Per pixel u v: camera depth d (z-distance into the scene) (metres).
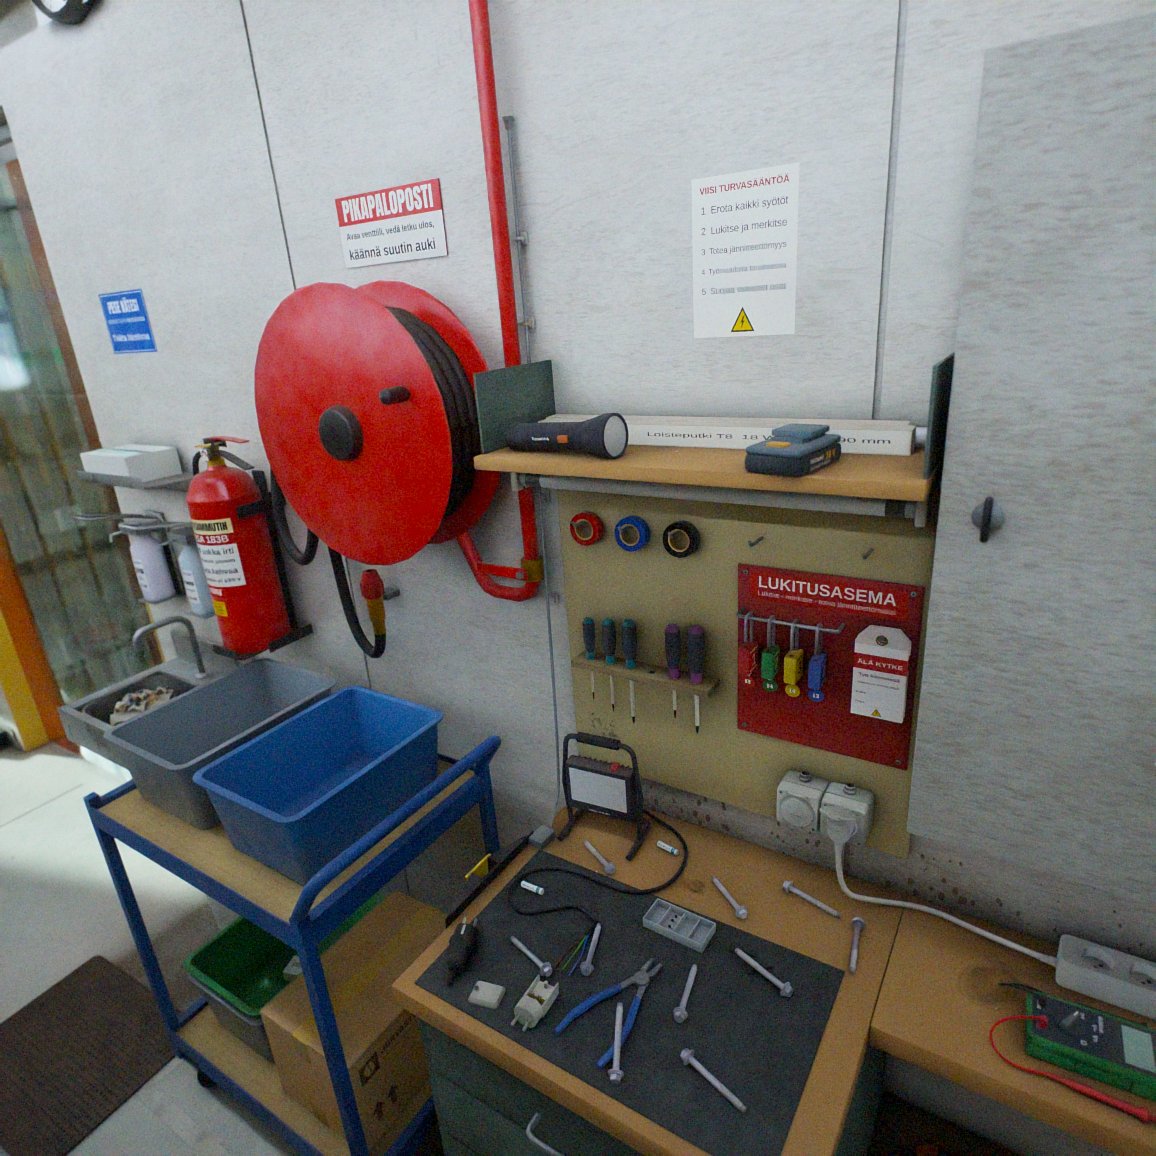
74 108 1.736
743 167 0.997
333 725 1.649
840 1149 0.976
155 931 2.439
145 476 1.904
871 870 1.247
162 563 2.147
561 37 1.071
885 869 1.232
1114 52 0.635
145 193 1.697
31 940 2.441
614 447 1.036
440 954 1.175
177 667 2.277
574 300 1.198
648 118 1.043
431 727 1.502
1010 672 0.846
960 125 0.857
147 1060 2.004
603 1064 0.978
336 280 1.466
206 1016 1.868
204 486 1.674
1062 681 0.820
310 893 1.173
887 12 0.859
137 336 1.901
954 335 0.929
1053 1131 1.223
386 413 1.248
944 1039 0.987
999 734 0.876
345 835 1.374
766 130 0.967
